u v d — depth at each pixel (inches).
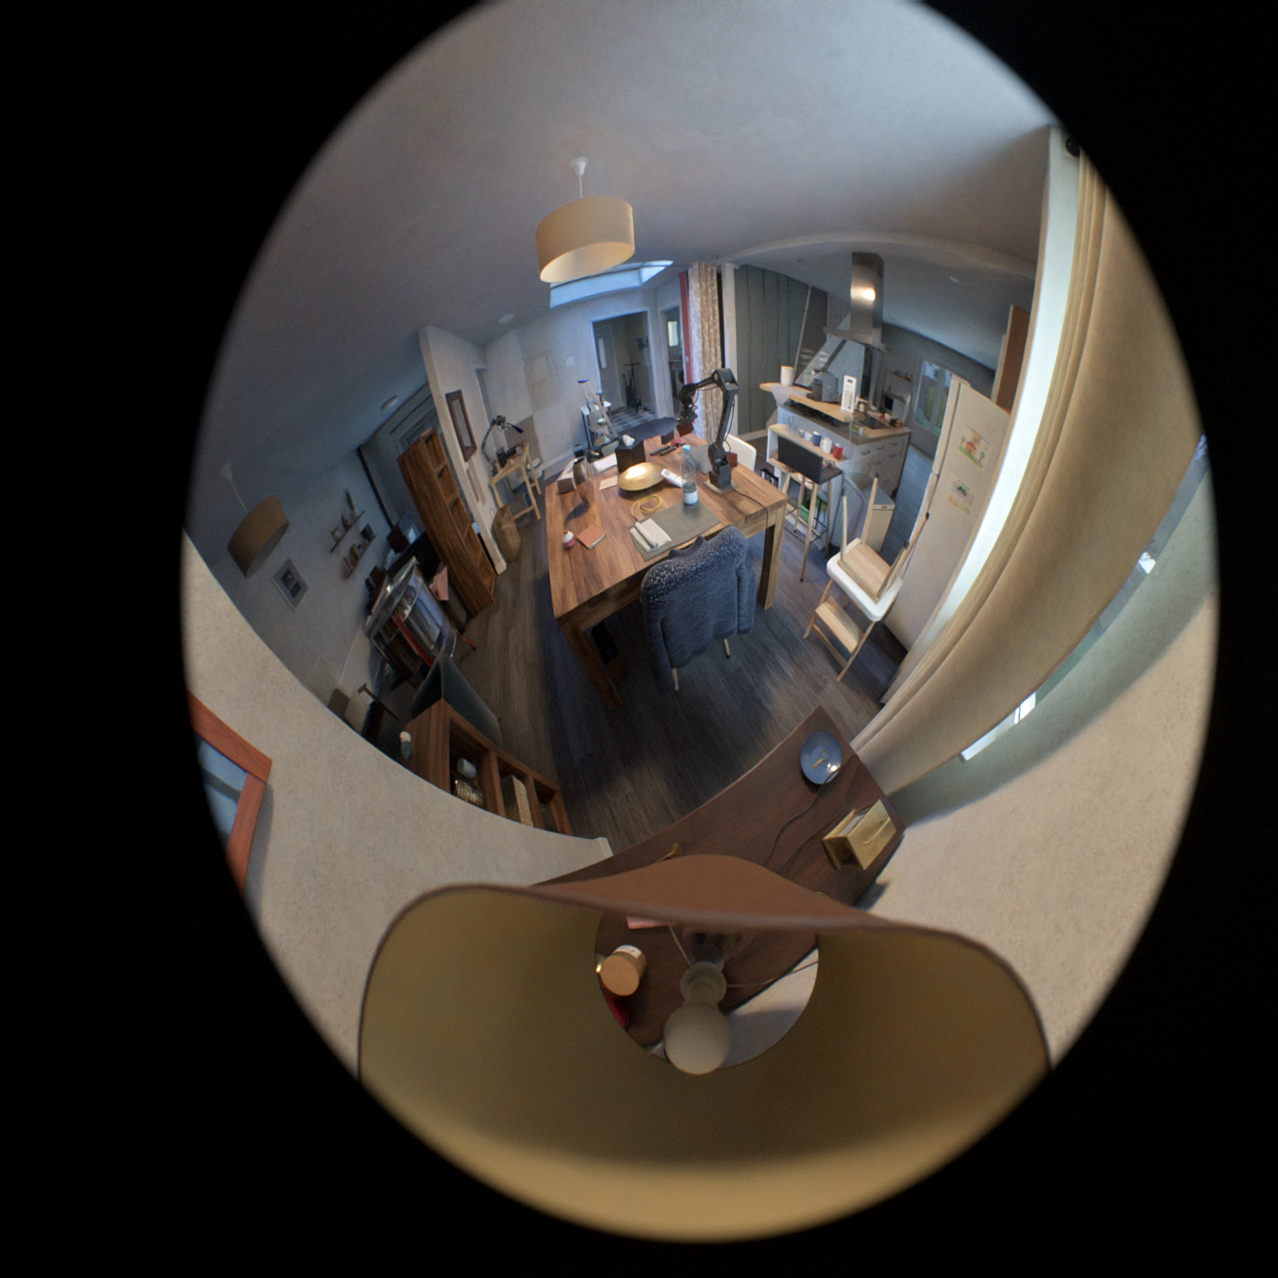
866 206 19.66
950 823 9.48
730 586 48.66
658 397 193.84
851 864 12.64
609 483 65.28
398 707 51.36
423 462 43.71
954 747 11.23
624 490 62.26
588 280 102.11
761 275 94.91
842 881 13.75
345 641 34.54
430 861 5.81
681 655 49.81
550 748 53.56
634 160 15.37
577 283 99.61
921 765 14.79
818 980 4.59
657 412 201.45
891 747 19.31
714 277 85.18
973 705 9.93
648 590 39.14
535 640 74.19
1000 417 18.02
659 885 3.04
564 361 135.77
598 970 9.22
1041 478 4.33
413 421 77.25
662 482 62.73
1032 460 5.83
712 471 57.13
